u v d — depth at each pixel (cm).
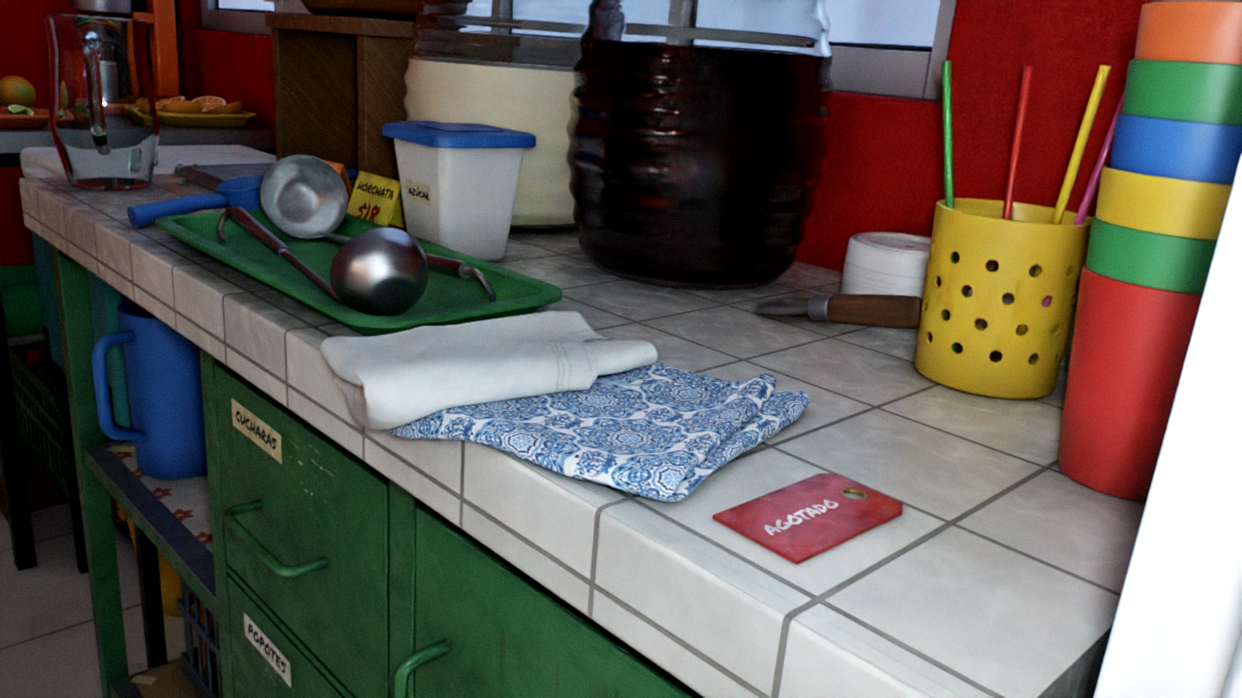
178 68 206.9
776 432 54.2
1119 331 47.2
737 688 39.3
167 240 90.6
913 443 54.9
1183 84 43.3
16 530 176.9
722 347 70.3
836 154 97.7
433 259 76.0
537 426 50.6
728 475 48.8
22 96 189.7
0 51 210.1
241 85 200.6
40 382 186.6
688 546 41.4
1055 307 61.6
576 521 45.5
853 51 100.5
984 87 85.4
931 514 46.2
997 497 48.6
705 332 73.8
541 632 53.9
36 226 114.1
